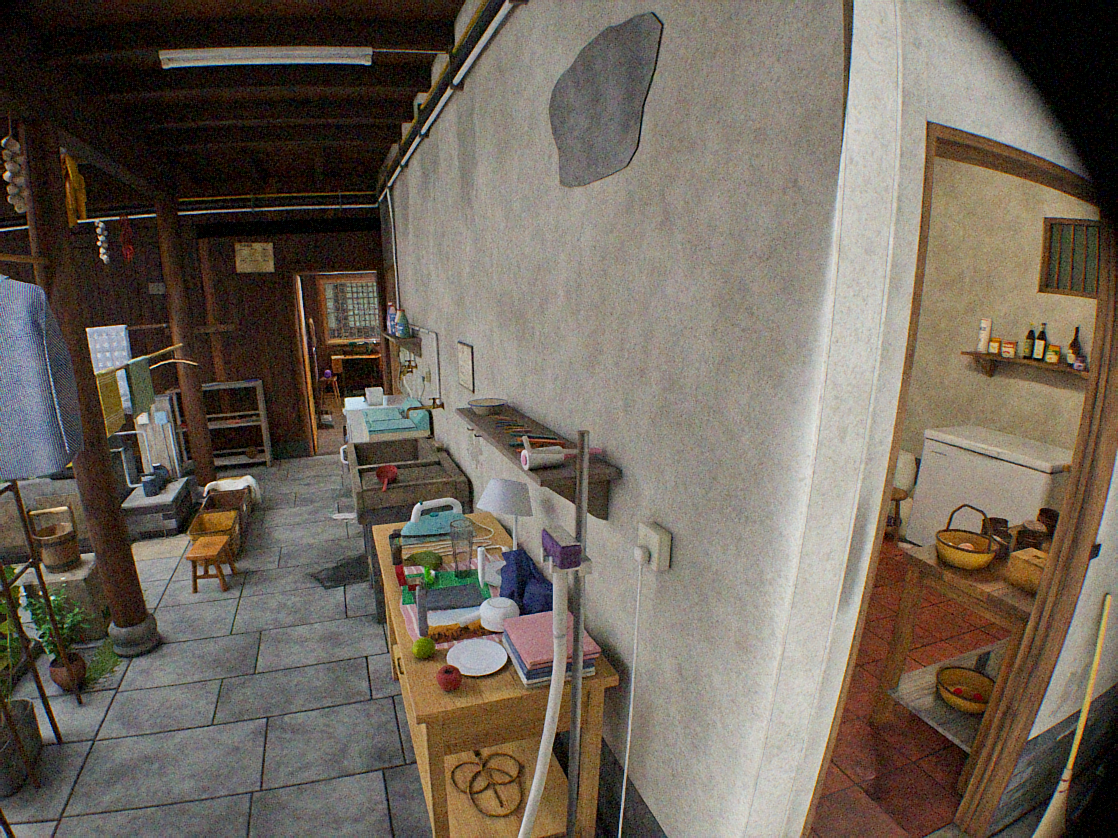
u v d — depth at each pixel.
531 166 1.863
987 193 3.613
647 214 1.245
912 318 0.979
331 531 4.648
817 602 0.981
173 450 5.032
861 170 0.760
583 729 1.675
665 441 1.285
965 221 3.827
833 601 0.991
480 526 2.592
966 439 3.516
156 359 6.109
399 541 2.218
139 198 4.489
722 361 1.066
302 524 4.810
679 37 1.037
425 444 3.943
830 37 0.715
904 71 0.837
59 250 2.436
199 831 1.989
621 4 1.207
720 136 0.979
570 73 1.491
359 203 6.156
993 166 1.037
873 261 0.808
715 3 0.922
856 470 0.915
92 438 2.704
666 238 1.189
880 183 0.773
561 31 1.514
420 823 2.036
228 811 2.081
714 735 1.209
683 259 1.142
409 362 4.718
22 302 1.915
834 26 0.704
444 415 3.819
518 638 1.592
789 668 1.013
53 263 2.431
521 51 1.814
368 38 2.494
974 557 1.938
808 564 0.948
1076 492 1.406
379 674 2.879
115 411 3.147
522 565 1.901
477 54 2.172
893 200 0.787
